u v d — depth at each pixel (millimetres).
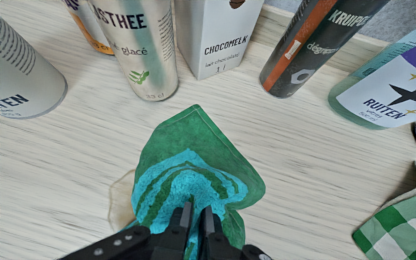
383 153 230
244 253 85
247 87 239
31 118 188
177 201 135
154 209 129
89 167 178
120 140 192
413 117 194
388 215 196
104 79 216
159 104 213
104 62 225
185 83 229
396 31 222
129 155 187
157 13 116
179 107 215
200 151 180
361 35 230
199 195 132
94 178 175
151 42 131
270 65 210
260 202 188
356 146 228
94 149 185
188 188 135
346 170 214
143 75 161
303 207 192
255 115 225
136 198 132
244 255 85
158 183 136
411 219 191
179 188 133
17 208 159
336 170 212
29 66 158
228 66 235
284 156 210
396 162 227
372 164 222
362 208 200
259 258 84
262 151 209
